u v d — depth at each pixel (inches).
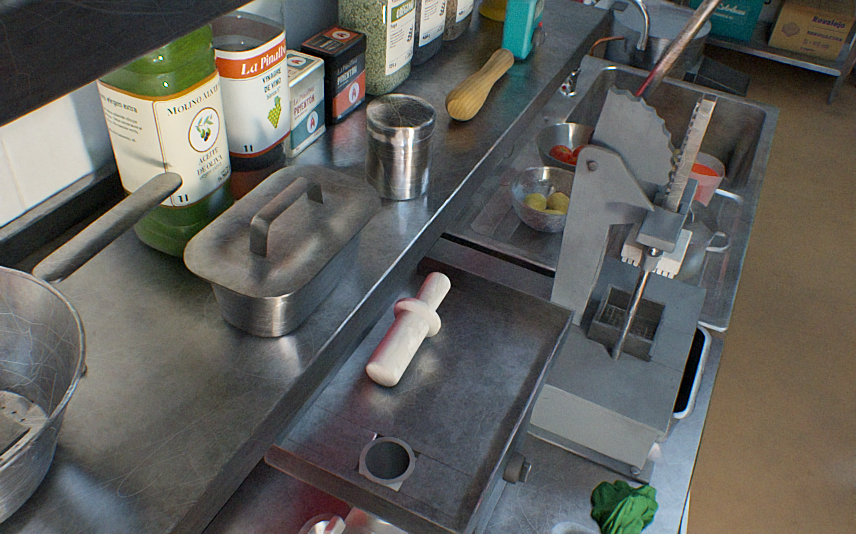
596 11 47.41
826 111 171.67
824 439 97.33
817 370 106.96
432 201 29.89
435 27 38.79
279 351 23.05
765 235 131.60
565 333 40.74
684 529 52.60
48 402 19.84
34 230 25.18
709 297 65.66
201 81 22.57
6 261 24.56
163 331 23.28
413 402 37.70
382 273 26.27
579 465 50.70
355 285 25.67
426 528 31.39
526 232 70.65
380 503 31.87
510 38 39.91
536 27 40.21
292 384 22.13
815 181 147.26
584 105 95.55
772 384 104.08
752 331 112.11
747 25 174.82
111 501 18.73
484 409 37.75
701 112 41.45
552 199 71.55
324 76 32.35
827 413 100.83
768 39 178.57
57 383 19.32
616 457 50.70
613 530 46.31
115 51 11.45
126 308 23.90
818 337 112.35
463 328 42.07
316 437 35.57
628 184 45.09
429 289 40.98
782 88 179.20
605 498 48.04
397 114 27.91
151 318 23.66
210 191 24.92
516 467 43.21
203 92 22.83
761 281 121.53
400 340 38.19
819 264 126.43
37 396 20.14
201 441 20.31
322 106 32.32
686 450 52.44
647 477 50.06
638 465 50.19
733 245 71.49
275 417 21.70
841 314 116.90
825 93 179.13
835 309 117.71
